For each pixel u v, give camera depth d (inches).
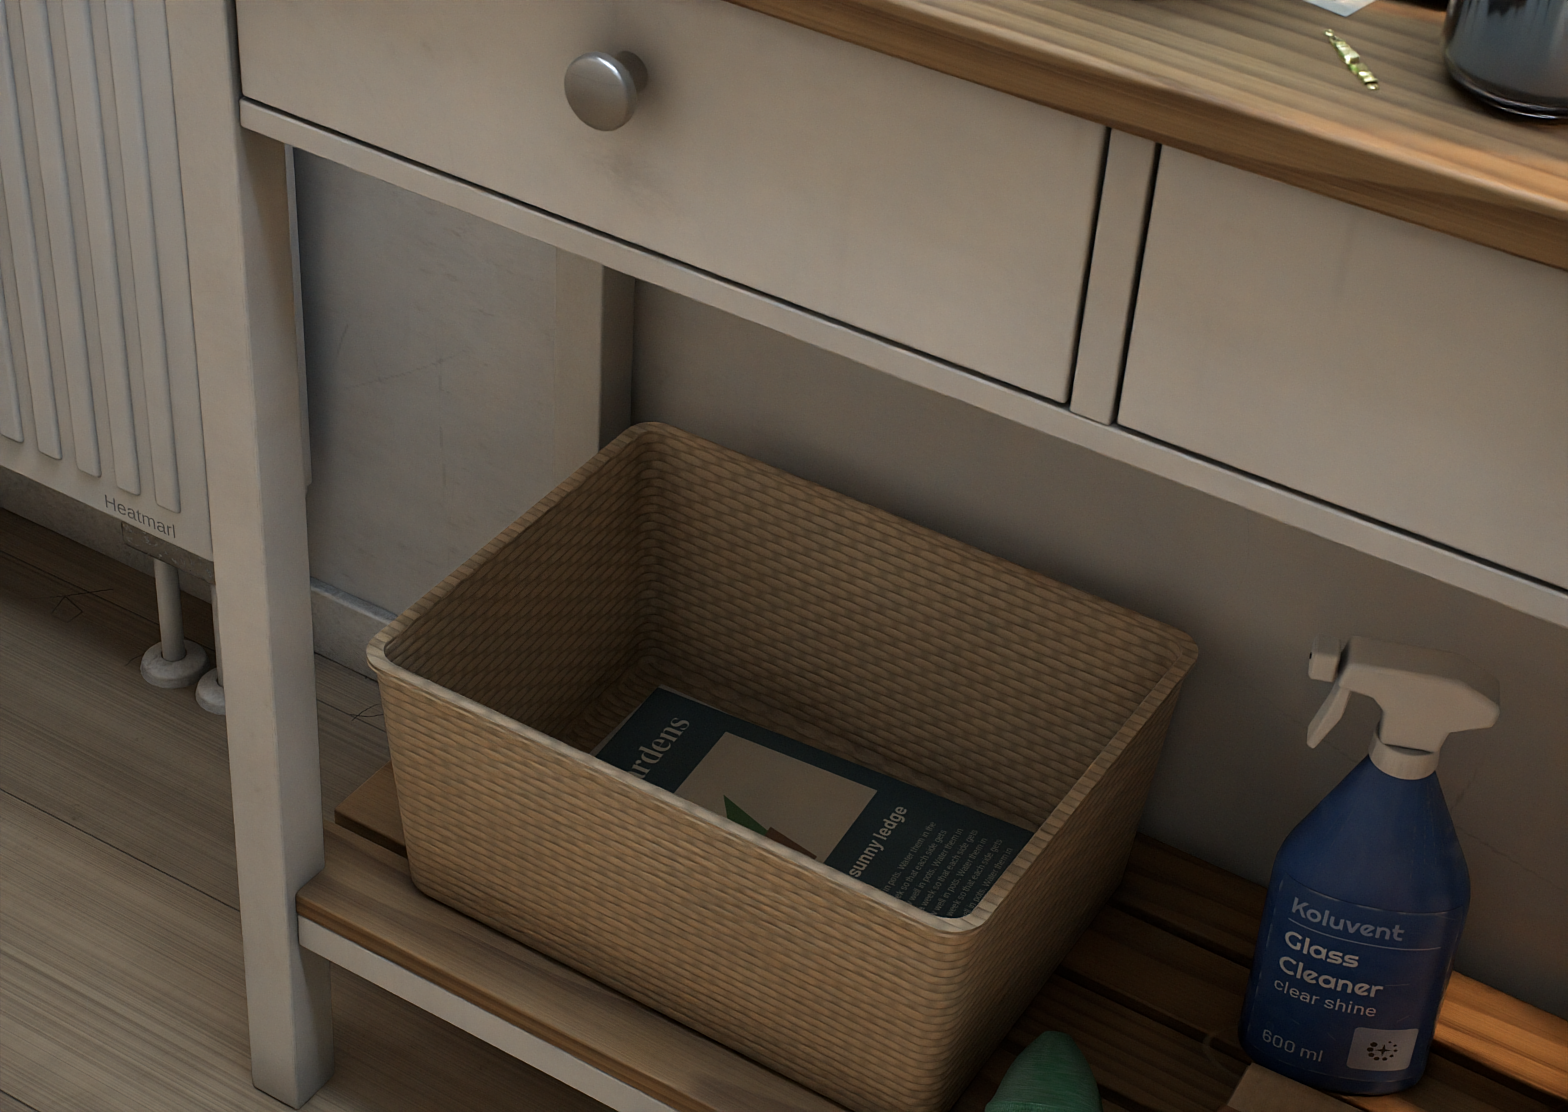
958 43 39.75
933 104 41.28
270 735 58.07
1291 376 40.28
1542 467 38.85
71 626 78.56
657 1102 57.70
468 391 70.06
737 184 44.07
